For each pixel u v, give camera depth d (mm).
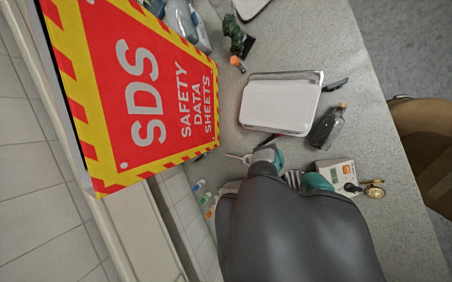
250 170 92
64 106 149
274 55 292
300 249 54
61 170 265
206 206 509
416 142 572
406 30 715
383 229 266
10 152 225
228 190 362
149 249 302
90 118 135
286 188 74
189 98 268
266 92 264
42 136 259
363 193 269
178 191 475
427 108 584
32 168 237
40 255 217
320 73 232
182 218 453
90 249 262
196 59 277
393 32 737
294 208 66
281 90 251
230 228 84
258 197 69
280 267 51
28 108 256
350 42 232
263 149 117
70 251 242
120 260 257
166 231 346
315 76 265
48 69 137
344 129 262
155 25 189
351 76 241
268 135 336
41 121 264
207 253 492
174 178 479
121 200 289
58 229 239
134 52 167
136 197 315
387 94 797
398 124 635
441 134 565
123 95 160
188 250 433
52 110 249
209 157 447
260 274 53
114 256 262
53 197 246
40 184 239
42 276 212
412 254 254
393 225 258
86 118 132
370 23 769
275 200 67
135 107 174
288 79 289
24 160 233
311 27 252
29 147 242
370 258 54
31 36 256
